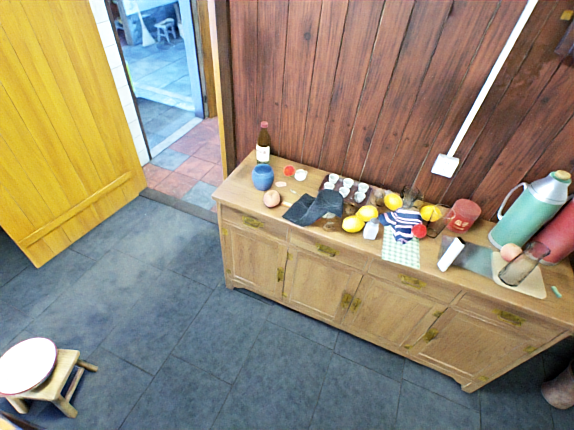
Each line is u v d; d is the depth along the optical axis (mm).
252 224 1574
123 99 2567
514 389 1807
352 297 1633
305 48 1384
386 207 1552
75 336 1860
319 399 1707
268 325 1984
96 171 2266
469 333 1450
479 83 1208
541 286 1268
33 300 2001
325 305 1794
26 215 1943
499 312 1281
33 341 1481
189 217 2597
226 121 1797
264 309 2060
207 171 3042
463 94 1253
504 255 1323
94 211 2381
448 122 1344
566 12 974
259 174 1502
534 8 1016
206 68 3331
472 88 1228
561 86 1114
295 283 1772
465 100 1264
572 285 1288
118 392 1669
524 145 1283
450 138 1383
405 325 1609
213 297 2097
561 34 1029
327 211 1327
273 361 1831
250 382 1744
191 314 2003
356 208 1532
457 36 1143
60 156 1989
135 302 2036
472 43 1138
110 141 2269
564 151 1240
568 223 1220
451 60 1197
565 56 1063
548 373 1885
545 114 1186
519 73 1139
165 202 2696
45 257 2168
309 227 1423
